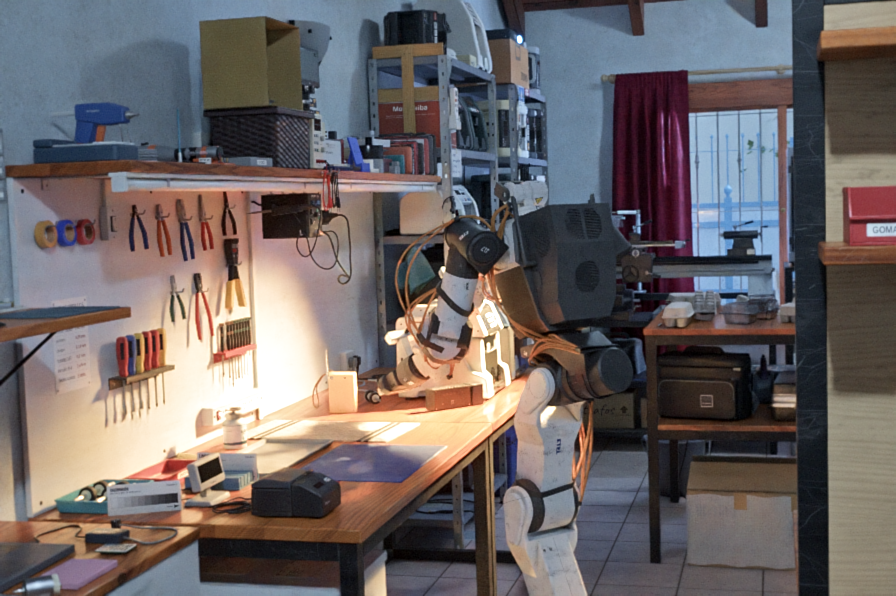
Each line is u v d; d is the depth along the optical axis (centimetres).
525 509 327.9
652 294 745.5
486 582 369.8
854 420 166.0
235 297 374.5
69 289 286.4
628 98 755.4
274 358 403.1
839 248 148.1
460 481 508.7
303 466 315.2
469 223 315.4
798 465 168.2
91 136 276.6
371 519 260.3
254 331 386.1
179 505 274.3
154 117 331.0
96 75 302.8
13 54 269.8
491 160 575.4
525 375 468.2
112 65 310.2
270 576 275.5
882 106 161.9
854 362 165.4
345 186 392.3
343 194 469.8
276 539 257.3
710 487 480.2
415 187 469.1
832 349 166.0
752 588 454.2
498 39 615.7
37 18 278.8
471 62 542.5
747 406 490.2
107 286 302.7
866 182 163.1
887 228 147.1
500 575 480.3
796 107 164.3
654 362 482.4
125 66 316.5
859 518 166.9
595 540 525.9
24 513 271.6
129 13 318.8
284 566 282.9
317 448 331.9
